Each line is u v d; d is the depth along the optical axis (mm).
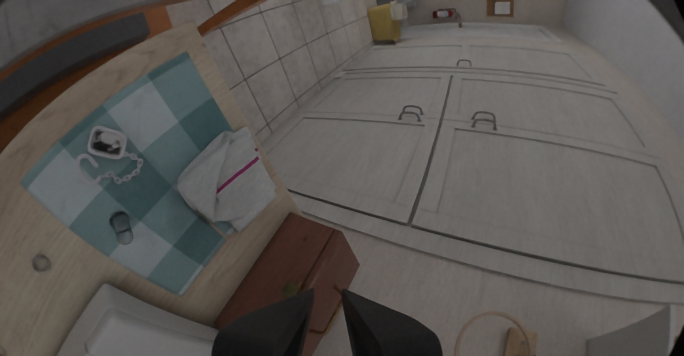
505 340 328
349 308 100
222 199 285
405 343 54
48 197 117
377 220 651
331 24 1567
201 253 287
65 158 130
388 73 1499
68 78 356
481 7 2250
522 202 531
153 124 207
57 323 109
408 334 58
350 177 818
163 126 218
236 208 314
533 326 321
